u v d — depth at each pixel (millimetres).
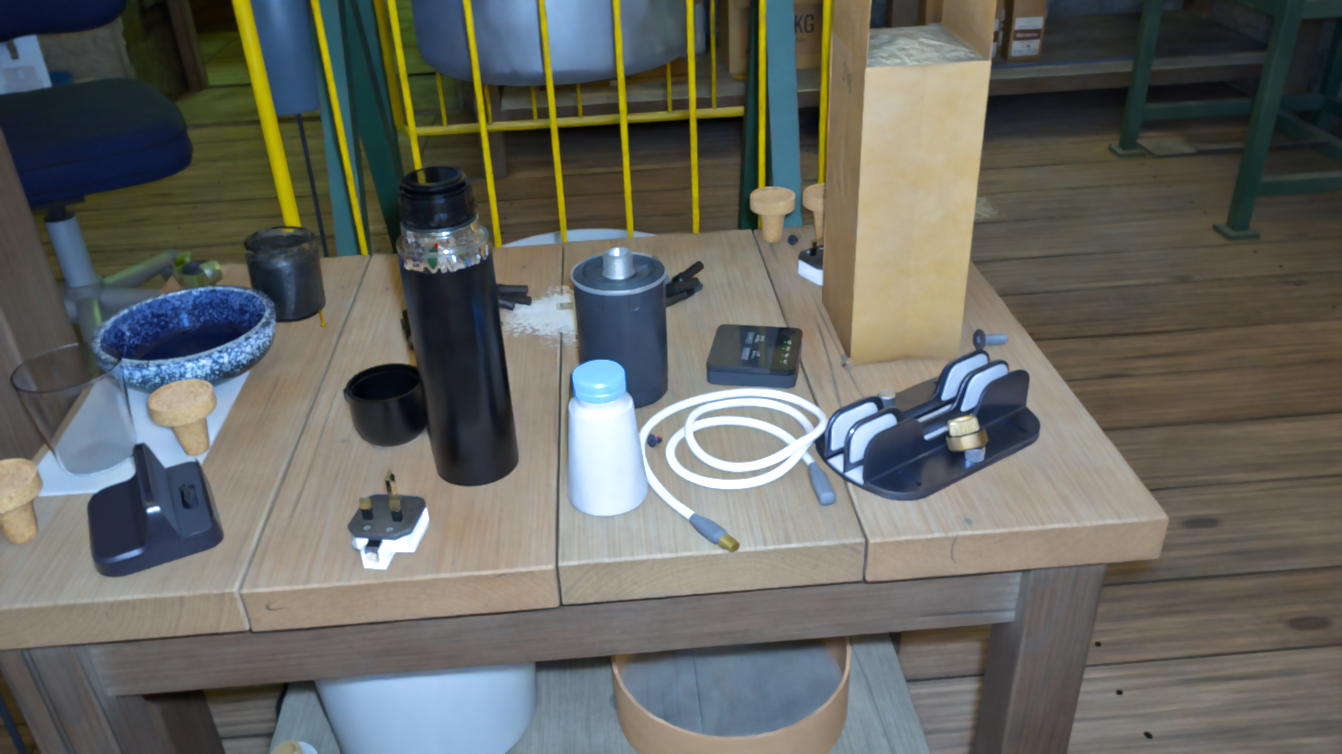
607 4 1371
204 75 4287
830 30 1176
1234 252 2612
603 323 878
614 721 1192
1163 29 3602
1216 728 1389
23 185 1920
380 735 1082
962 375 902
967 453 834
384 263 1228
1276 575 1631
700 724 1163
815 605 851
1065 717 916
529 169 3334
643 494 819
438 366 795
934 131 881
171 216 3114
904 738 1155
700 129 3606
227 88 4303
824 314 1074
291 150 3592
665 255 1214
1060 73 3272
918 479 817
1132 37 3527
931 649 1528
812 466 833
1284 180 2620
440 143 3594
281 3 1471
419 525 794
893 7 3108
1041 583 837
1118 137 3365
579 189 3166
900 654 1522
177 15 4126
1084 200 2934
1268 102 2517
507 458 853
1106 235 2726
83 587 763
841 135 954
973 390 883
